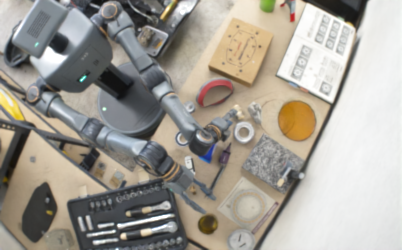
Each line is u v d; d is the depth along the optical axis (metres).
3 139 1.177
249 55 1.142
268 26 1.226
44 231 1.152
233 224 1.102
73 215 1.134
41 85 0.975
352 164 0.648
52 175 1.207
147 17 2.025
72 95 2.239
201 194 1.134
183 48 2.208
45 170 1.214
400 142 0.441
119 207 1.123
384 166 0.467
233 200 1.111
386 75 0.662
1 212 1.203
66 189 1.189
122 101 1.909
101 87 1.648
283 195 1.102
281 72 1.164
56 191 1.192
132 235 1.083
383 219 0.372
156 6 1.659
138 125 1.870
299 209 0.886
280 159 1.096
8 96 1.658
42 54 0.780
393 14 0.756
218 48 1.159
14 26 2.477
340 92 1.157
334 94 1.127
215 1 2.257
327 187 0.744
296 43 1.179
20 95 2.228
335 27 1.176
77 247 1.139
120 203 1.125
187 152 1.167
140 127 1.866
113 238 1.106
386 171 0.449
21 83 2.327
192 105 1.171
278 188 1.078
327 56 1.157
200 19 2.239
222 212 1.112
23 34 0.715
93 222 1.137
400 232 0.301
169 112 0.972
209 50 1.231
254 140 1.150
